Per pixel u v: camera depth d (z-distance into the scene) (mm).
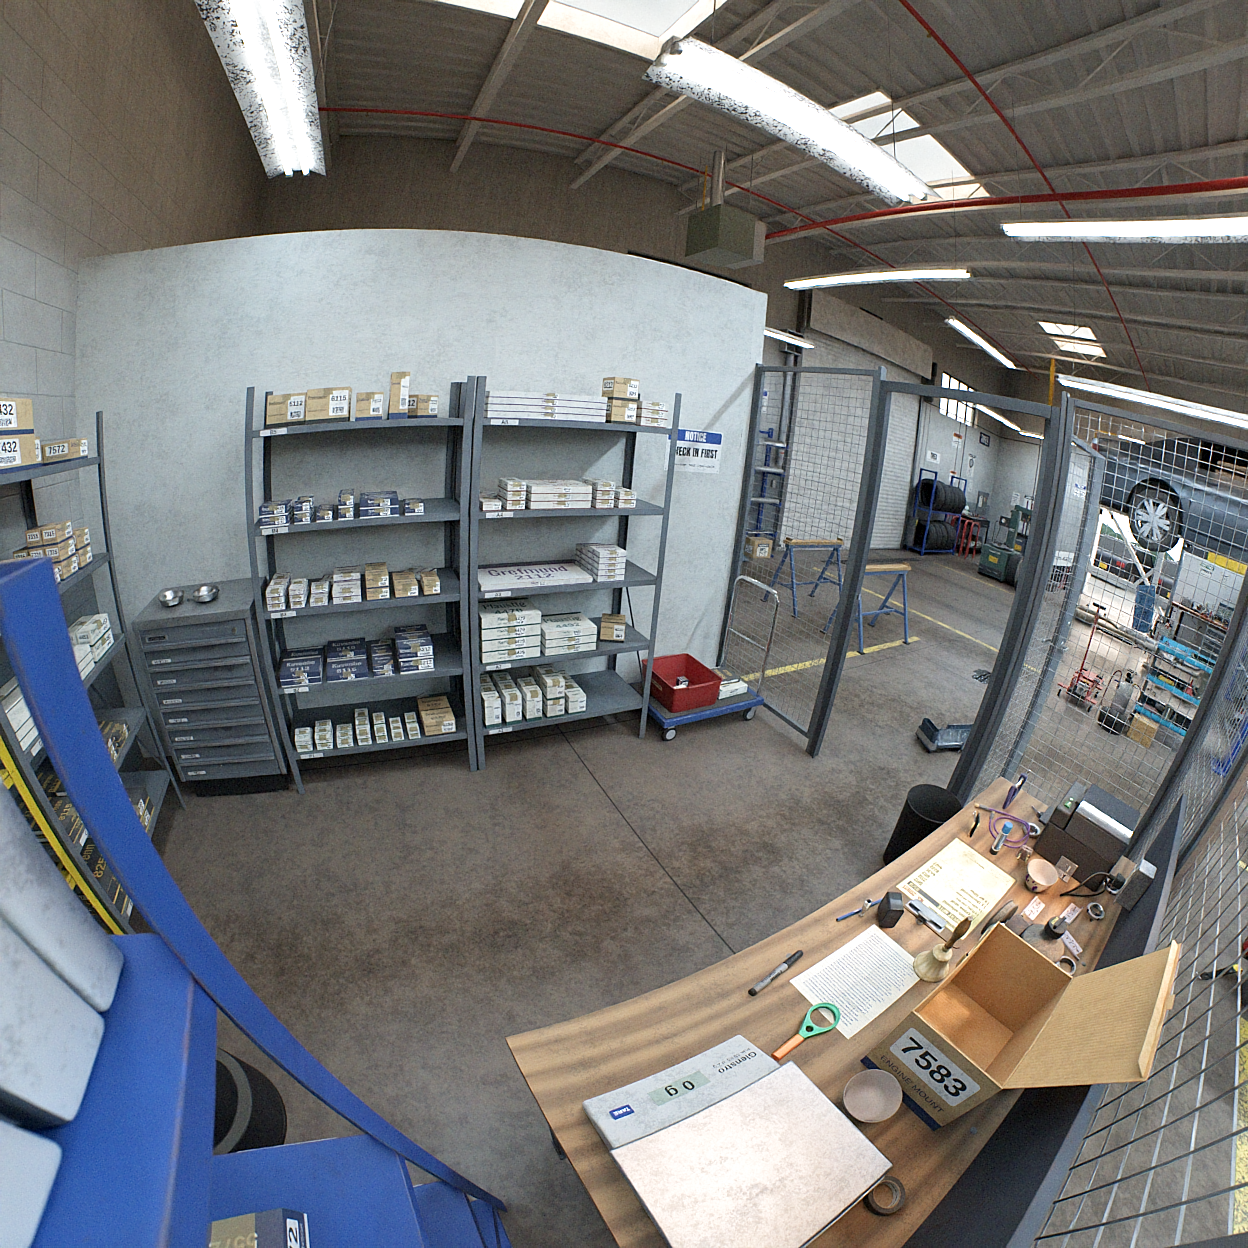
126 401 1411
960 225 4419
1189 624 5979
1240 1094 557
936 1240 225
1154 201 1833
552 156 4504
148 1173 58
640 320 2621
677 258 5816
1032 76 1606
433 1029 1203
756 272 6403
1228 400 4567
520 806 2386
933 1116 412
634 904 1895
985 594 7385
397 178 3832
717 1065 543
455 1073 1062
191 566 1887
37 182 647
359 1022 1138
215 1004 144
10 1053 50
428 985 1370
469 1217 385
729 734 3181
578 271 2351
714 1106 450
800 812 2507
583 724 3143
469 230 4537
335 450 2125
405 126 3346
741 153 4205
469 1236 355
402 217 4099
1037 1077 314
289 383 1880
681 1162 367
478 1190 512
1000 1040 526
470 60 2415
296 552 2186
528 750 2828
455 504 2310
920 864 1011
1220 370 4215
